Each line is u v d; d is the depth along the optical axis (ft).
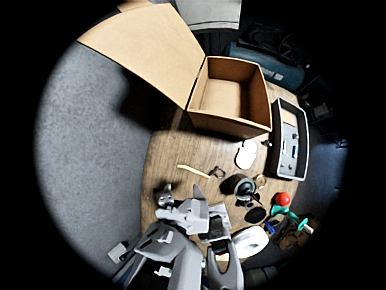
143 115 0.803
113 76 0.307
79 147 0.229
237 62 0.480
